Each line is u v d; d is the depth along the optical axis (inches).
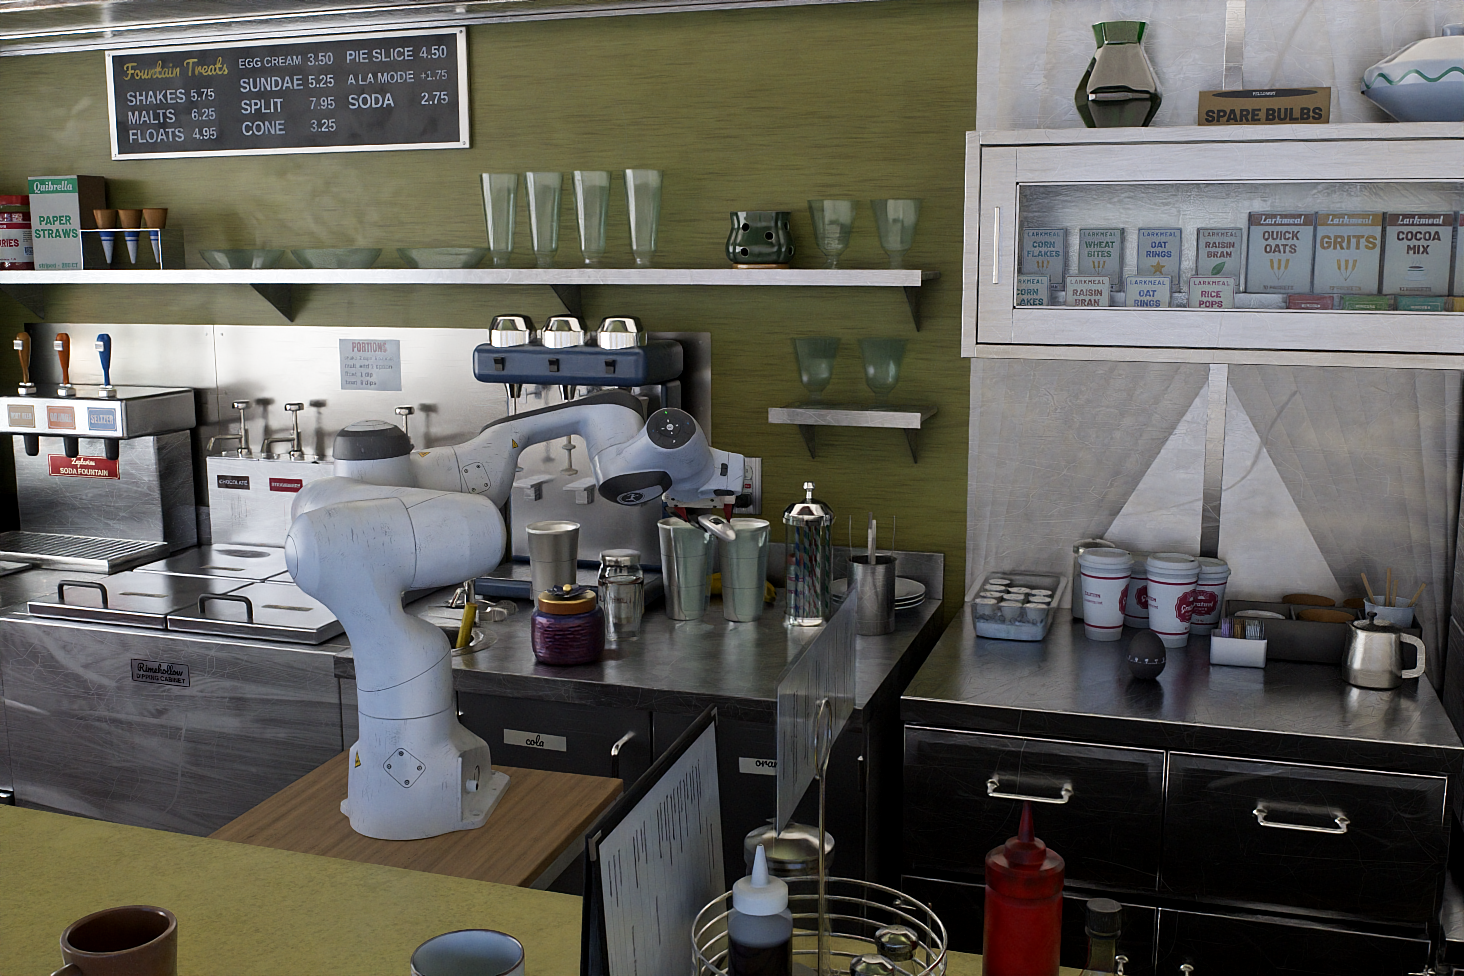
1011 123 100.59
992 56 100.24
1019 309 88.52
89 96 124.48
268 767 97.06
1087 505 103.33
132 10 105.83
